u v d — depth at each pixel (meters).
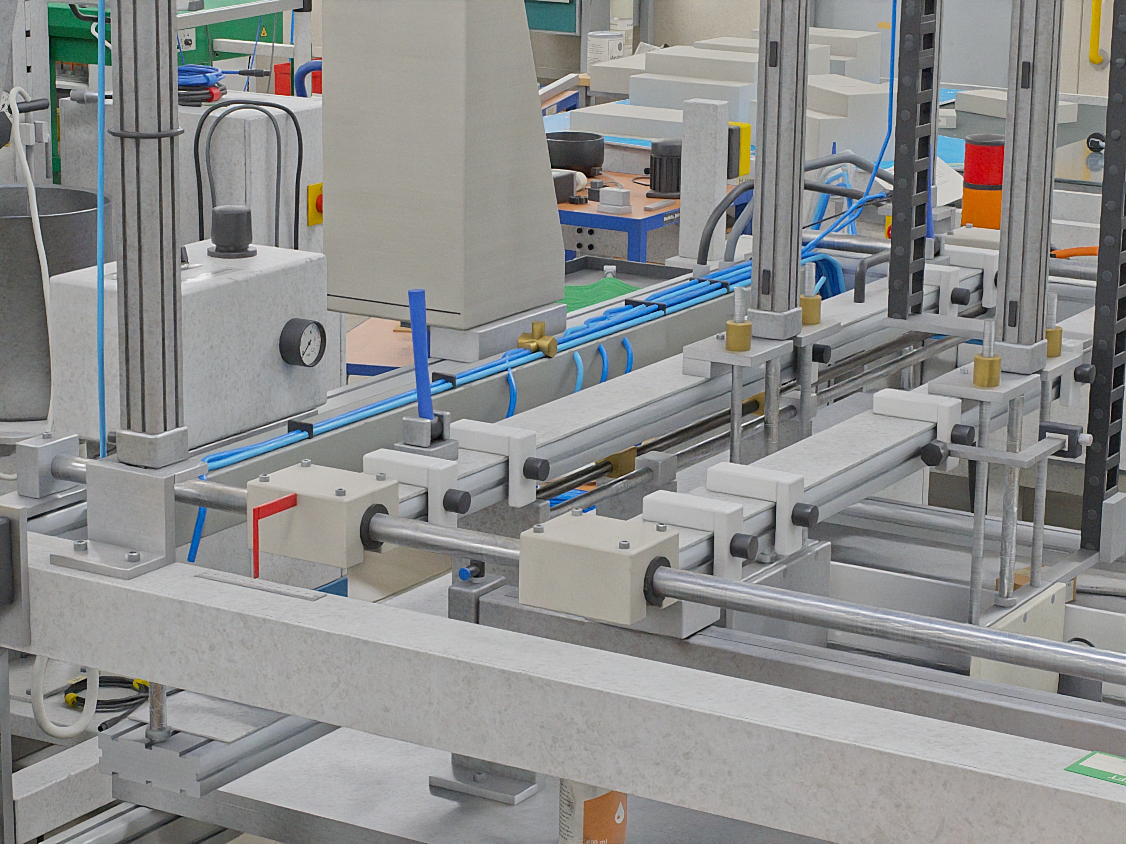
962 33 11.158
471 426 2.787
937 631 2.269
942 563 3.715
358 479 2.579
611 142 6.456
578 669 2.294
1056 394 3.210
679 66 6.817
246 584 2.496
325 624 2.396
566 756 2.278
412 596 3.078
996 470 6.164
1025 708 2.334
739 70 6.731
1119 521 3.296
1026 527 4.030
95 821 2.923
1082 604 3.553
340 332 4.987
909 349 4.003
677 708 2.213
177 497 2.653
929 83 3.333
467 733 2.325
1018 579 3.532
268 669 2.421
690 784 2.221
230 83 12.722
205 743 2.653
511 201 3.402
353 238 3.408
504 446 2.761
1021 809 2.075
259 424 3.006
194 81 4.840
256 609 2.432
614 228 5.869
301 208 4.834
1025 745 2.140
